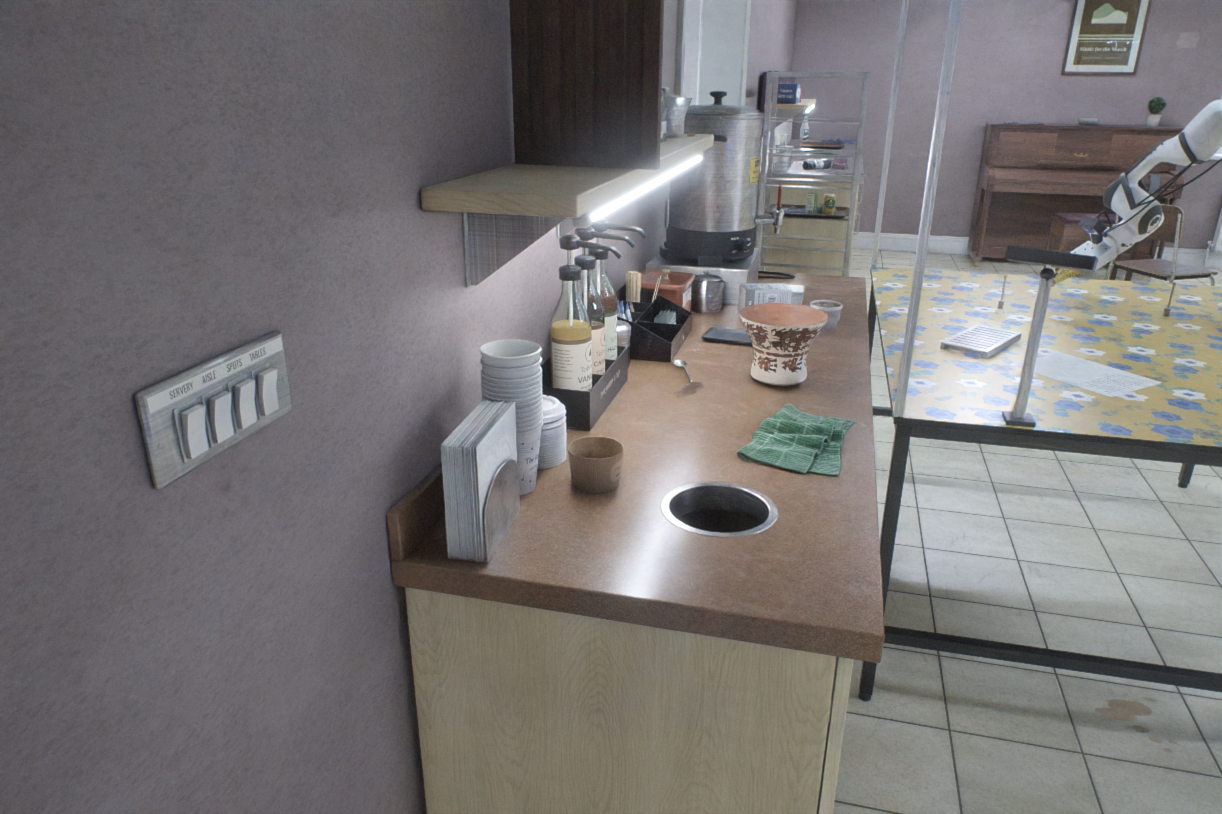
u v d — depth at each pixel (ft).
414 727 4.145
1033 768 6.564
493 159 4.381
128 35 2.113
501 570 3.653
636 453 4.777
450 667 3.901
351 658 3.487
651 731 3.742
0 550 1.917
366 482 3.462
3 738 1.972
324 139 2.948
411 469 3.838
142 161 2.194
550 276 5.452
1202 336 8.261
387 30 3.271
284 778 3.104
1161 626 8.266
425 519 3.893
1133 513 10.387
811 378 5.968
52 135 1.938
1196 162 8.246
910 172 24.679
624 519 4.076
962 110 23.781
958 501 10.638
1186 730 6.959
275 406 2.748
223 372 2.525
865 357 6.417
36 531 2.002
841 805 6.217
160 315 2.306
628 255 7.449
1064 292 9.872
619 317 6.231
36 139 1.901
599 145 4.446
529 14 4.320
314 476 3.096
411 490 3.837
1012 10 22.649
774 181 16.827
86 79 2.010
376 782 3.814
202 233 2.427
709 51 13.595
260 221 2.665
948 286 10.099
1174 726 7.000
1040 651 6.760
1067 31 22.511
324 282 3.034
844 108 24.508
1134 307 9.265
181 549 2.473
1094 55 22.513
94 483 2.149
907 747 6.757
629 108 4.333
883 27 23.536
